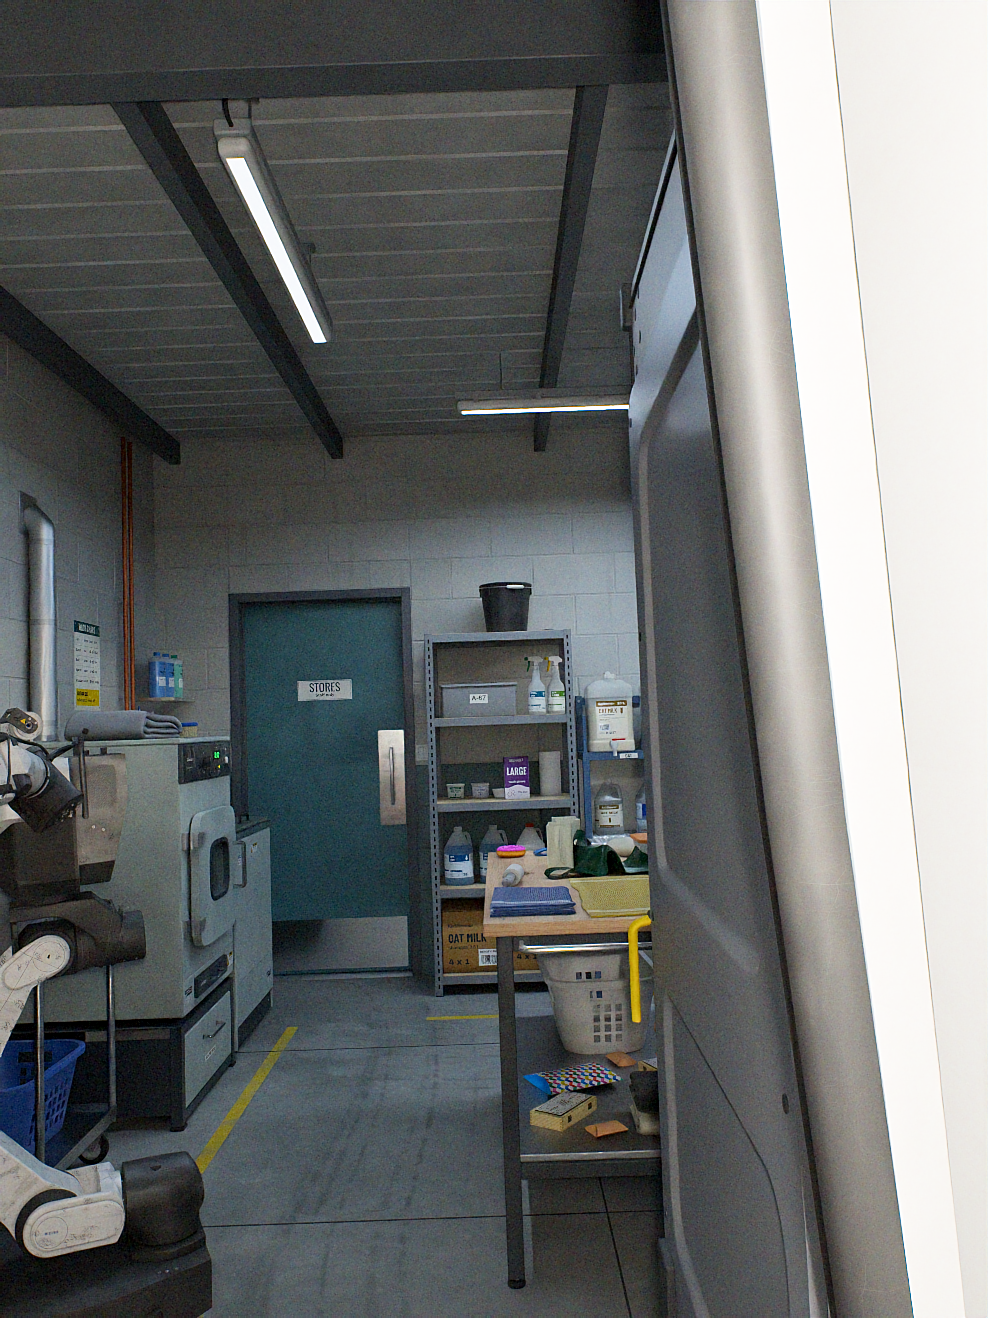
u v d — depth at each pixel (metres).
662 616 1.305
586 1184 3.043
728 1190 1.006
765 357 0.375
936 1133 0.411
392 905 5.784
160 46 2.090
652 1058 3.217
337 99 2.706
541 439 5.589
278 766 5.834
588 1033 3.265
